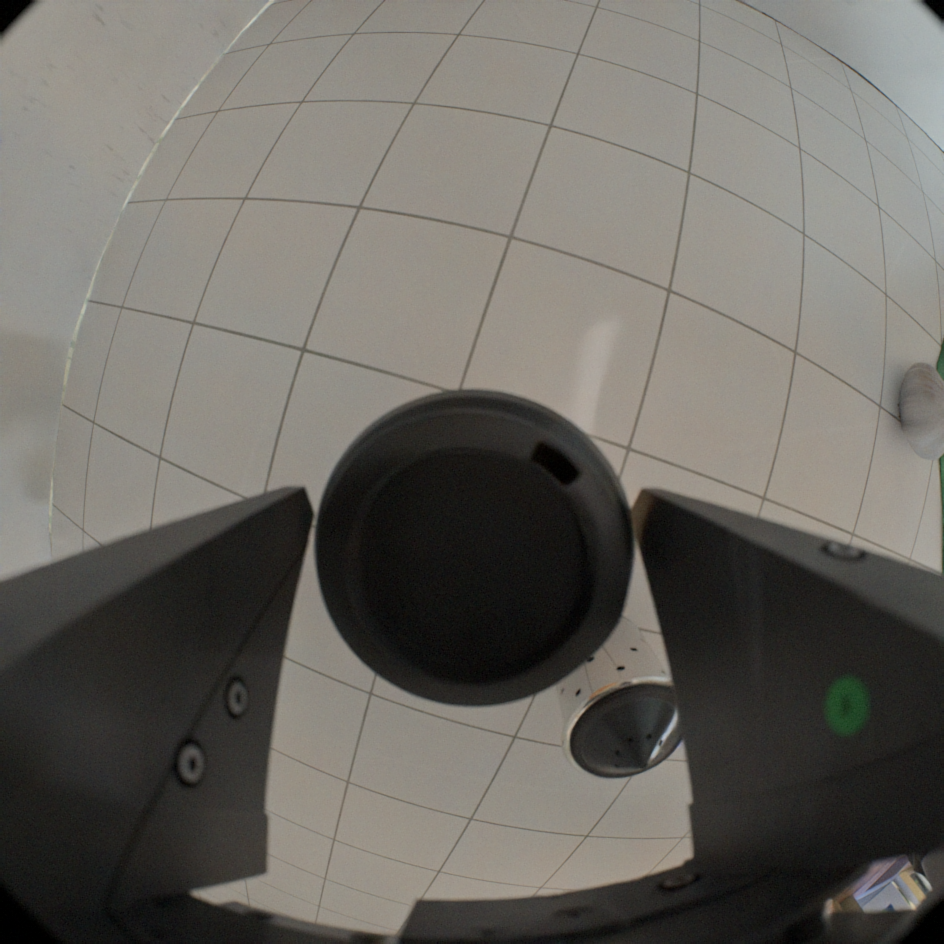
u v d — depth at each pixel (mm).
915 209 170
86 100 115
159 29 123
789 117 177
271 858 231
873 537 190
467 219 198
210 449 212
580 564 93
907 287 178
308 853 227
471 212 198
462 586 96
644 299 194
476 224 198
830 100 170
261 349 208
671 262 192
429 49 192
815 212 182
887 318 182
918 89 110
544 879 215
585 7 182
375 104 197
